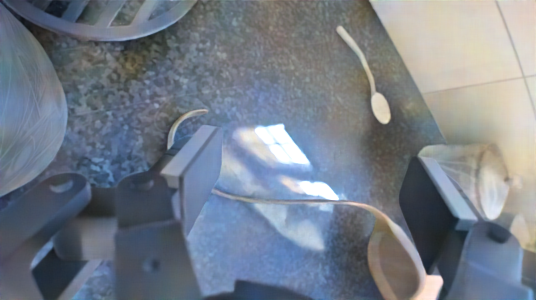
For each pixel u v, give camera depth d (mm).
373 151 370
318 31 332
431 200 88
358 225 347
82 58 204
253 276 268
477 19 316
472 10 312
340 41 350
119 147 215
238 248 262
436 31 358
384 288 333
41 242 54
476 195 342
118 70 218
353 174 348
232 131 266
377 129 377
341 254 329
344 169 340
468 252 61
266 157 284
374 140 372
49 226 56
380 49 392
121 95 218
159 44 236
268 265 277
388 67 399
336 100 340
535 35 285
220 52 265
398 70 411
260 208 277
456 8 323
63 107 168
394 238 325
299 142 307
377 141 375
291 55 309
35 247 52
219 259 251
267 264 277
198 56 253
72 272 66
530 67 310
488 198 339
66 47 198
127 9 223
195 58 252
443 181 90
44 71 125
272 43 296
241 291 50
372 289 355
